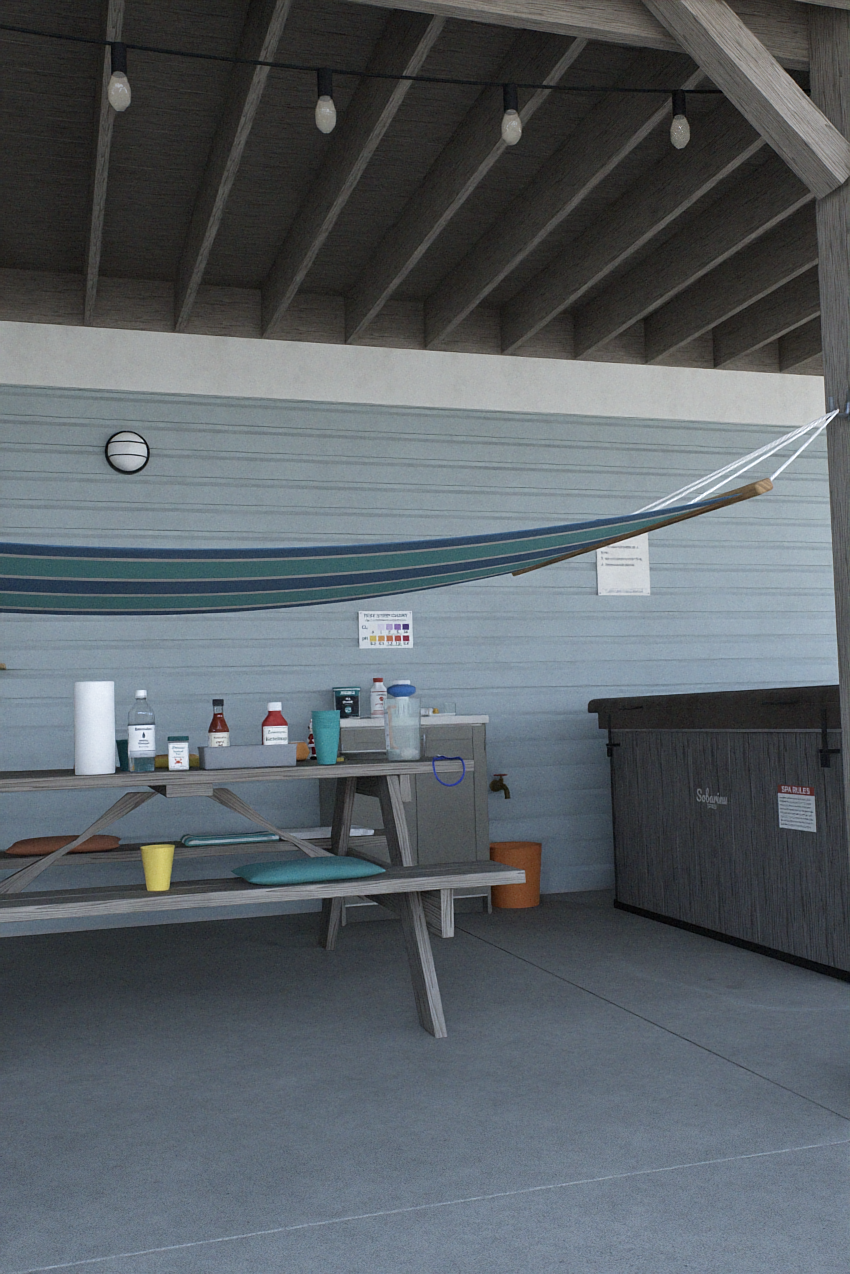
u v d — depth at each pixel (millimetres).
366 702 5720
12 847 4244
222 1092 2899
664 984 3903
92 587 2181
